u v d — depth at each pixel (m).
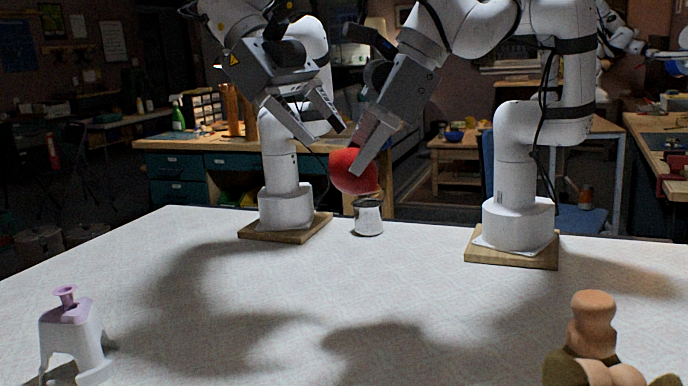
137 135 7.669
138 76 5.357
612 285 0.876
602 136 2.743
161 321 0.858
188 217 1.377
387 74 0.711
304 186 1.255
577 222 2.386
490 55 5.992
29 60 6.430
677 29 5.010
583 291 0.667
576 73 0.838
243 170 2.700
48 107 6.231
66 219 4.430
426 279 0.942
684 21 4.724
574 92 0.849
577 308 0.648
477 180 4.288
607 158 5.058
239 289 0.952
